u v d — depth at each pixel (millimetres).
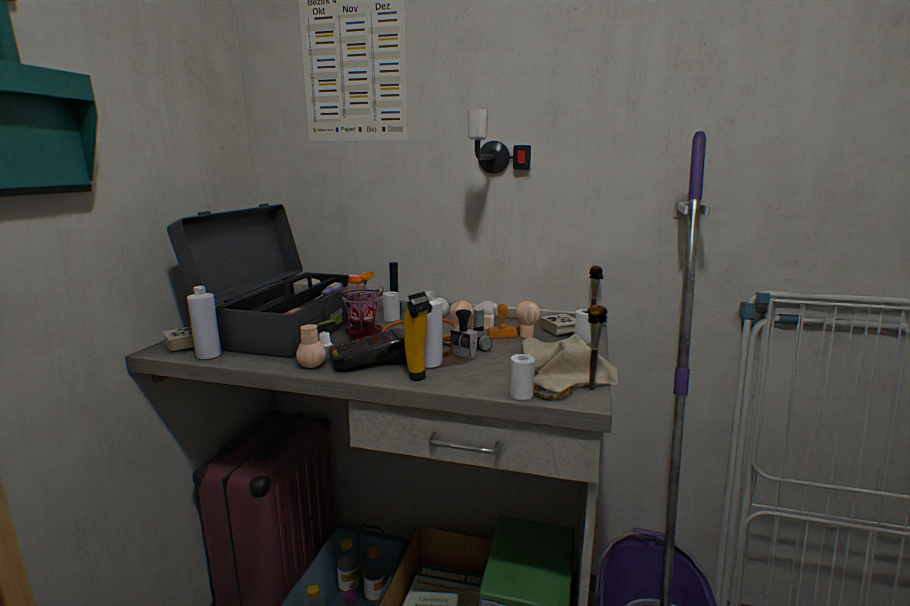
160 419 1271
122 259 1135
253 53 1445
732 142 1200
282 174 1520
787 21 1114
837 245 1200
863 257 1193
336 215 1510
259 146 1516
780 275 1248
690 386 1375
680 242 1287
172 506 1329
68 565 1063
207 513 1343
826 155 1160
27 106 893
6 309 915
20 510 963
